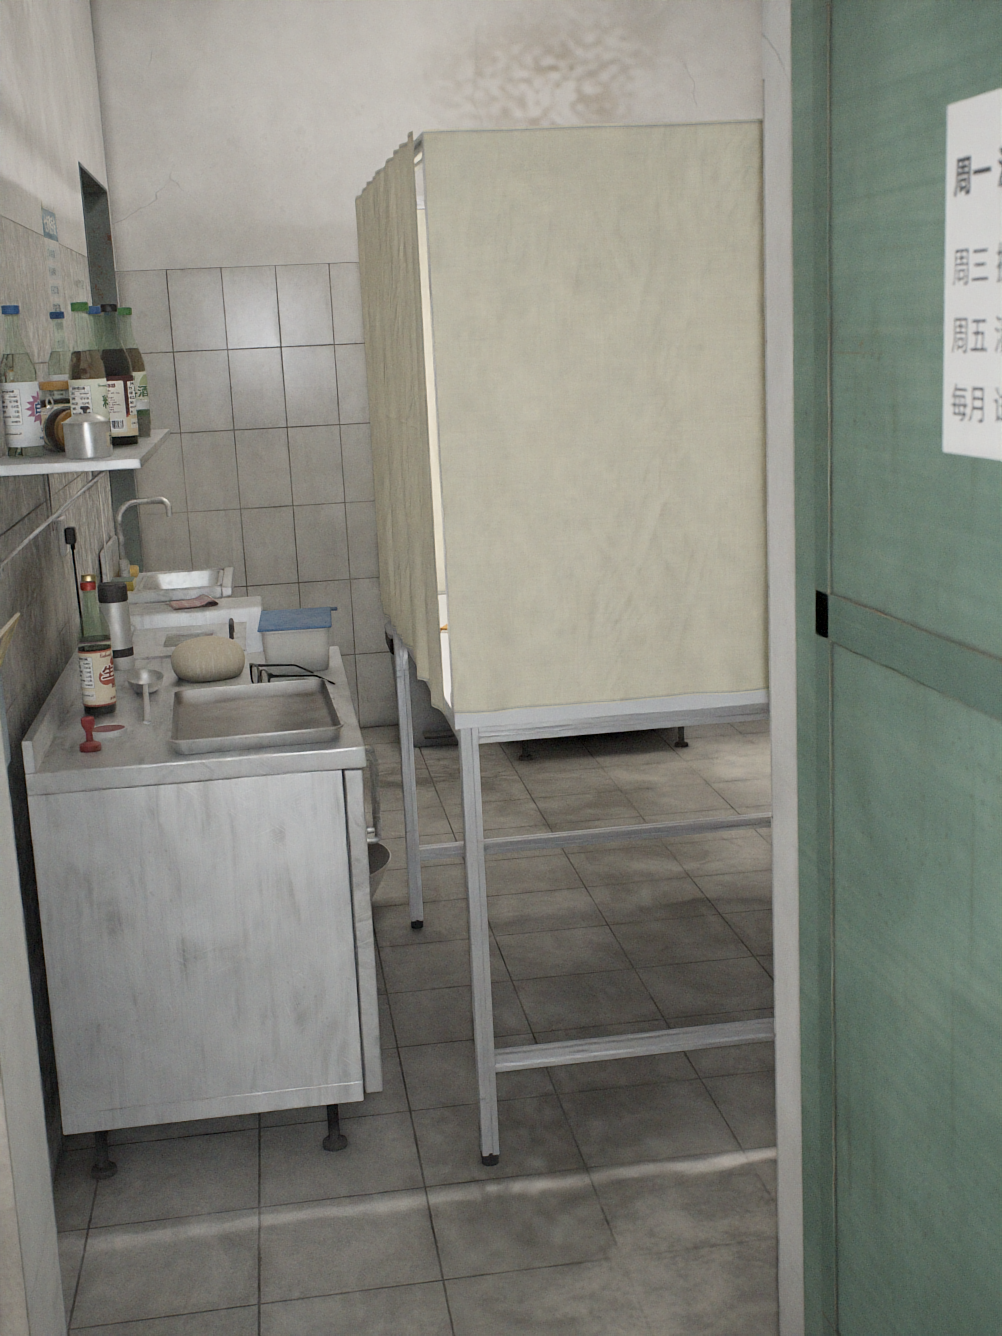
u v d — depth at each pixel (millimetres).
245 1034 3015
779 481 1949
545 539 2790
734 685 2886
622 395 2764
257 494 6217
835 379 1607
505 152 2660
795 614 1772
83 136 5155
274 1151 3126
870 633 1562
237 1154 3122
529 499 2776
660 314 2750
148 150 5920
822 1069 1797
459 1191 2949
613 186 2693
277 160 5992
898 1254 1636
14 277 3415
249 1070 3029
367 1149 3116
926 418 1413
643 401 2773
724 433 2799
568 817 5150
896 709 1526
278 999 3011
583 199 2685
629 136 2683
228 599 4563
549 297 2711
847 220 1547
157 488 6158
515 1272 2691
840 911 1713
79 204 4861
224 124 5941
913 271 1415
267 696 3375
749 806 5177
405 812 4184
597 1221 2830
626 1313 2567
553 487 2774
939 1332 1552
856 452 1570
